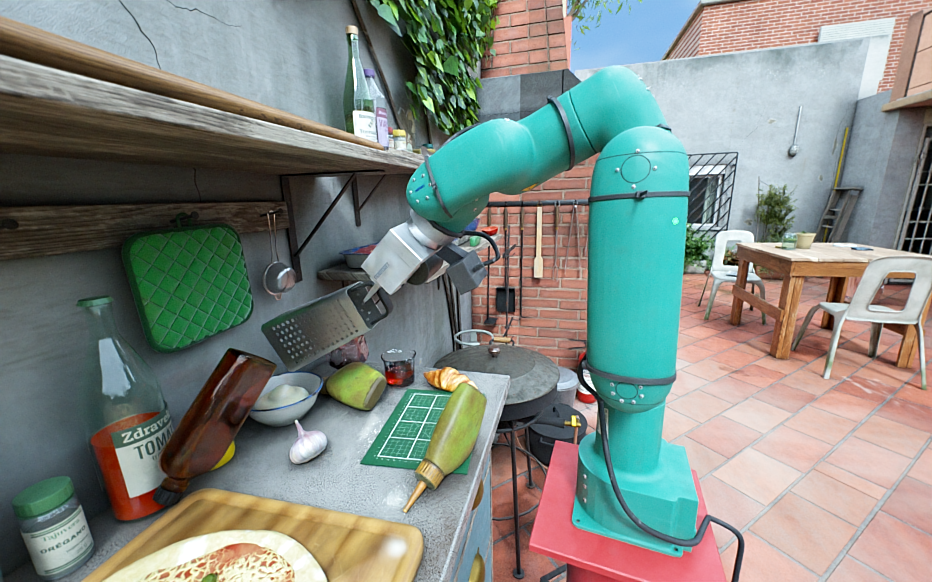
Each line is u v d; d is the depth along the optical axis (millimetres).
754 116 5540
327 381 788
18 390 438
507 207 2324
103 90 255
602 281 332
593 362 360
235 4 698
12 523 437
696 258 5901
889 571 1243
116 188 525
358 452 618
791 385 2448
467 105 2035
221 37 673
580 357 2279
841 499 1537
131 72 319
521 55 2464
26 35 257
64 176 471
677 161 295
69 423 484
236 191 715
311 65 906
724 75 5516
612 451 466
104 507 525
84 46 290
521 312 2431
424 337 1711
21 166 433
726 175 5811
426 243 537
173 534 447
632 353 330
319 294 968
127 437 466
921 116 4476
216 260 624
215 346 684
